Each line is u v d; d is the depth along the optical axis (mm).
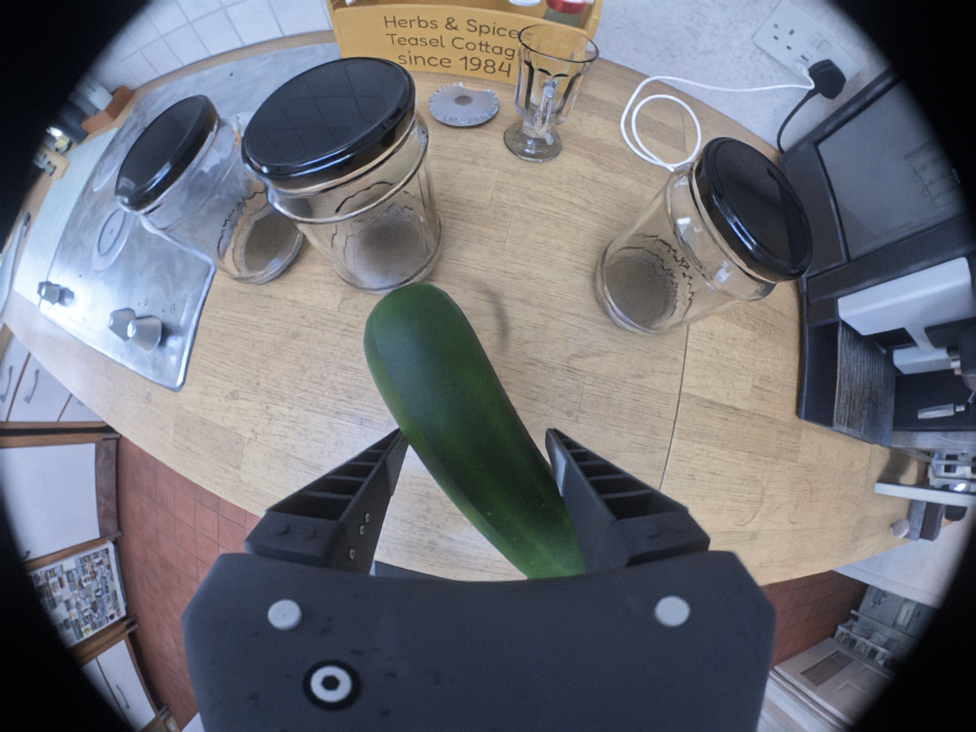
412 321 113
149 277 235
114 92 213
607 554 70
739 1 137
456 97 266
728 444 268
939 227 80
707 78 275
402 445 131
